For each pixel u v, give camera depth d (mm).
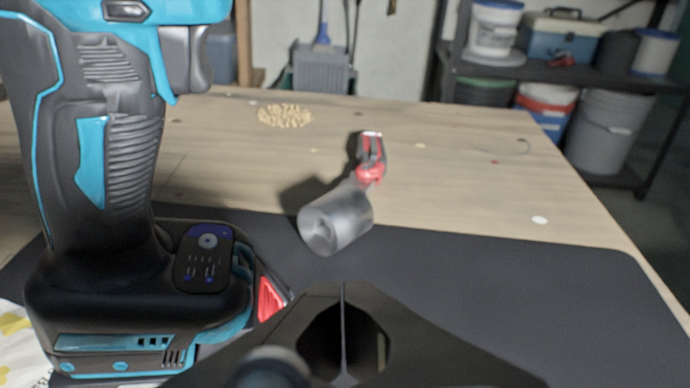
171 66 160
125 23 143
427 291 343
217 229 237
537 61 1829
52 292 184
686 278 1544
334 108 645
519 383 94
